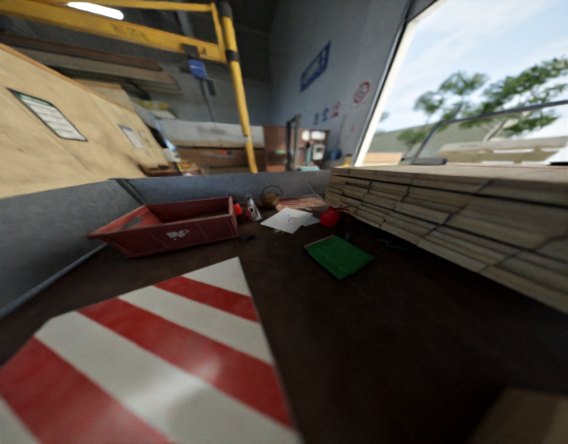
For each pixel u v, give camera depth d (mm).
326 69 3388
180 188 772
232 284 335
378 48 2310
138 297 306
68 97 1164
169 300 299
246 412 165
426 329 245
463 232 312
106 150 1379
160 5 1529
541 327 246
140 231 371
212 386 184
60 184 940
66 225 412
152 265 403
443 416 162
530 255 242
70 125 1107
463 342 227
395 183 429
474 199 276
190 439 149
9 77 848
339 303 291
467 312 271
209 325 253
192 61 1820
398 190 414
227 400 173
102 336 238
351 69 2825
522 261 246
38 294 318
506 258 286
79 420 161
